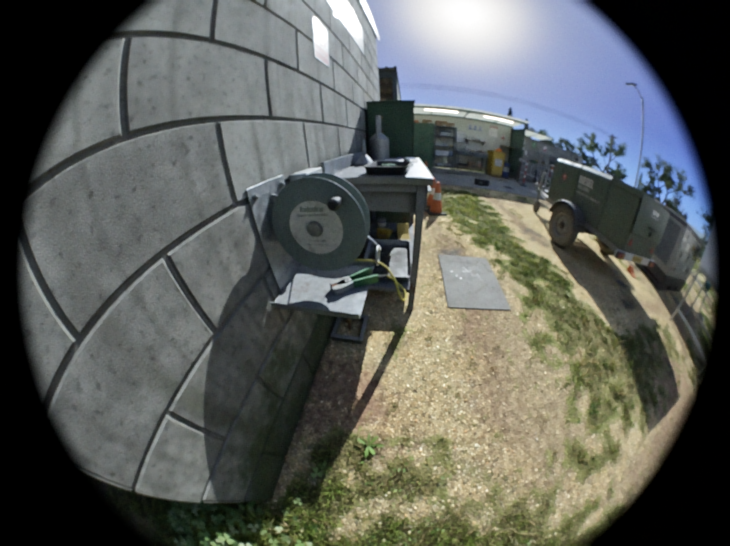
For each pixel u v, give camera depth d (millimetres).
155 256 228
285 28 324
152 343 210
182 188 260
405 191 848
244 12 156
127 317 166
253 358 505
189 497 138
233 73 264
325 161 834
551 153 5393
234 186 399
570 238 1655
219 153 327
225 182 368
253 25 214
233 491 276
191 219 297
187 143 239
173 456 168
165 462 141
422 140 6351
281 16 272
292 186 446
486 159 6092
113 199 125
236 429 384
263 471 439
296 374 764
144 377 177
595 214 1304
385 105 1493
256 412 484
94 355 89
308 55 518
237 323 449
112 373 114
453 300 1343
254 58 296
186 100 191
